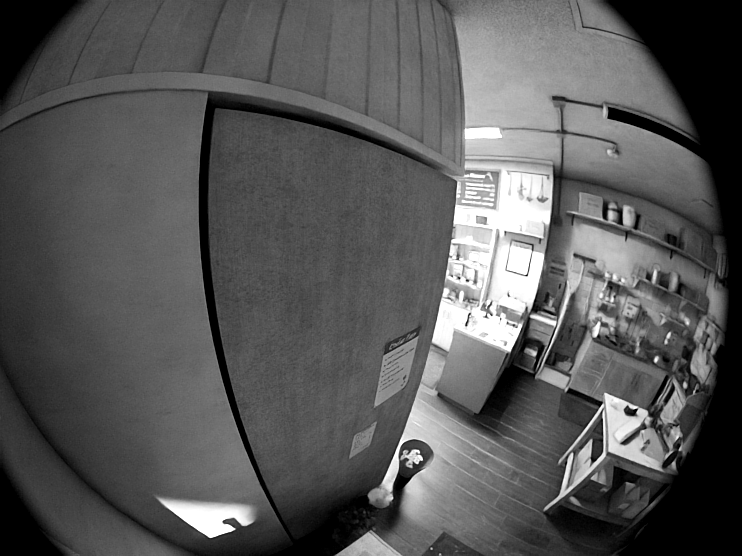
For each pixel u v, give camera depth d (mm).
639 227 1205
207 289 817
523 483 1104
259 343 424
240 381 416
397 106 453
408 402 1027
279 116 356
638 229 1237
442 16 450
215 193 303
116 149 173
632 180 980
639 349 1278
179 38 152
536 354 2579
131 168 198
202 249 766
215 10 154
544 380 2375
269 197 361
